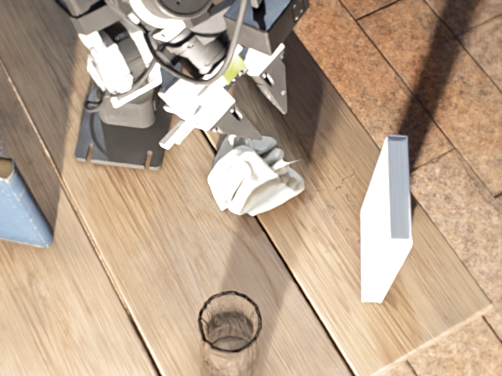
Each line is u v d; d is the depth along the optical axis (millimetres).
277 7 637
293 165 1099
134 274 1023
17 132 1119
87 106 1082
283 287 1017
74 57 1179
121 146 1098
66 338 984
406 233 823
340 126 1129
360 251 1041
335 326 994
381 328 994
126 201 1071
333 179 1090
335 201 1074
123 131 1109
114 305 1004
